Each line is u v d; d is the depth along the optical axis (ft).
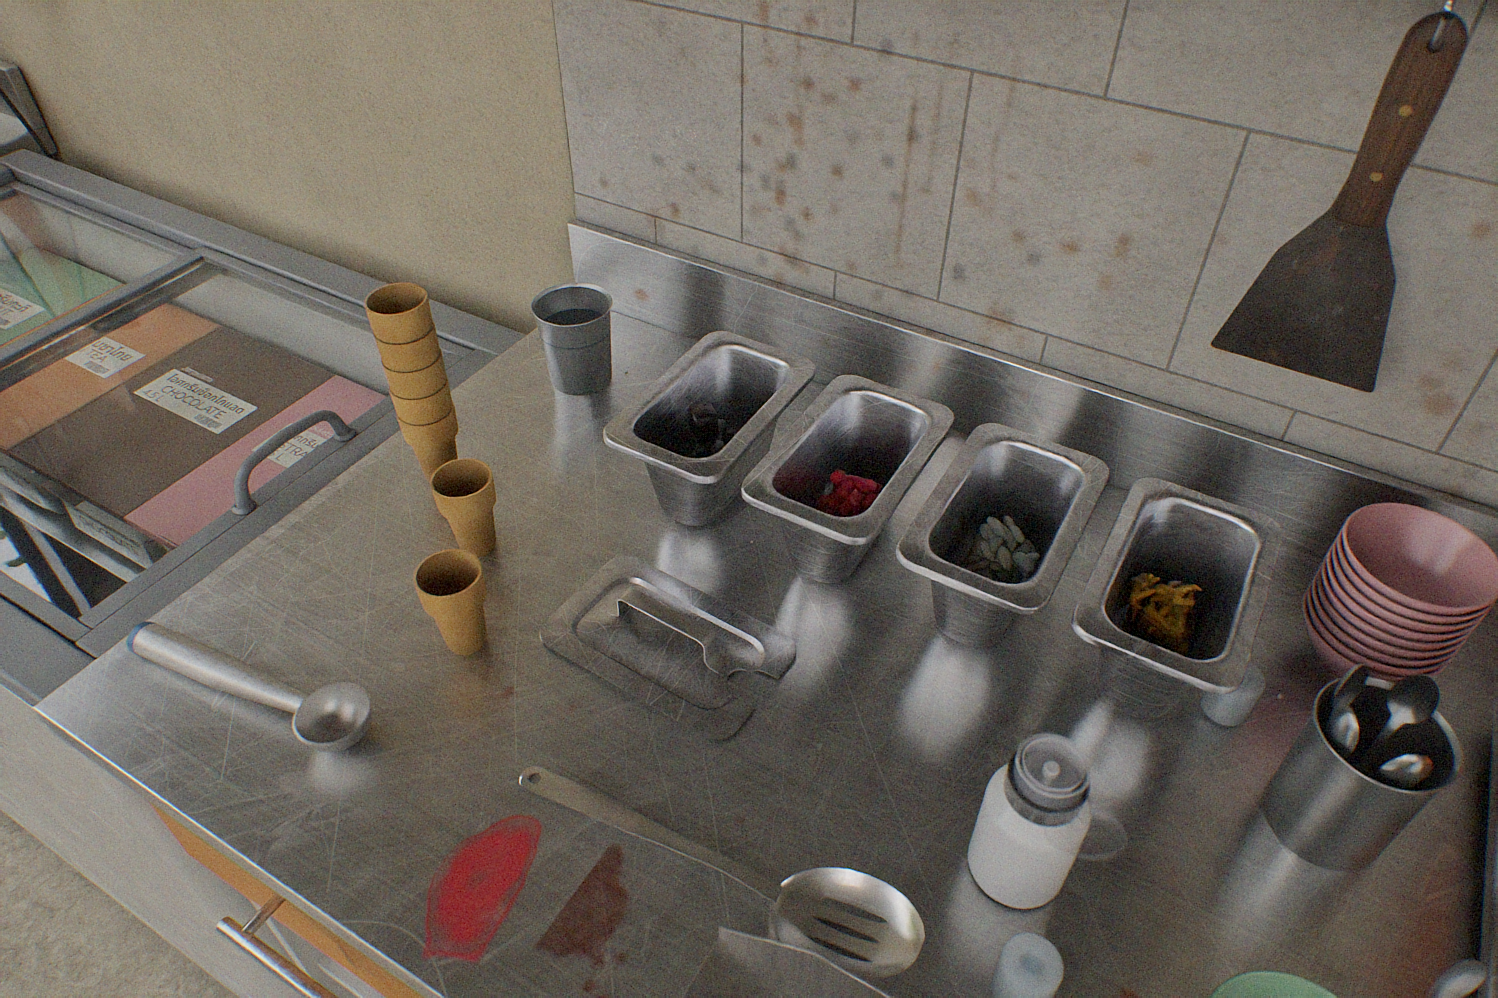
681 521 2.756
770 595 2.617
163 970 4.702
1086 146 2.447
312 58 3.681
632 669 2.433
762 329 3.280
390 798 2.178
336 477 3.075
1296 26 2.081
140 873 3.546
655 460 2.508
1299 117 2.177
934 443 2.564
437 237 3.925
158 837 2.932
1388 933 1.985
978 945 1.962
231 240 4.121
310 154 4.021
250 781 2.203
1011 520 2.511
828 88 2.701
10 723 2.963
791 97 2.773
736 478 2.763
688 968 1.924
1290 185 2.266
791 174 2.921
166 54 4.112
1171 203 2.424
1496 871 1.984
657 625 2.503
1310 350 2.250
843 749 2.282
